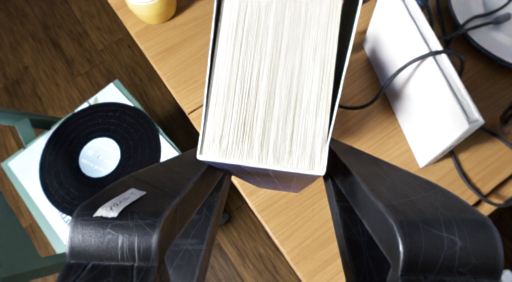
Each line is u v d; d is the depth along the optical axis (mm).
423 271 70
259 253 1212
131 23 662
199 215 119
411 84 487
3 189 1357
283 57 84
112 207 77
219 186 126
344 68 83
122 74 1508
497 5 606
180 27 651
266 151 81
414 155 535
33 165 875
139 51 1545
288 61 84
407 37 465
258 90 83
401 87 517
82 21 1625
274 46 84
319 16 85
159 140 874
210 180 109
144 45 642
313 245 499
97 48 1565
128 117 903
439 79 421
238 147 82
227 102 84
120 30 1592
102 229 74
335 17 84
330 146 124
